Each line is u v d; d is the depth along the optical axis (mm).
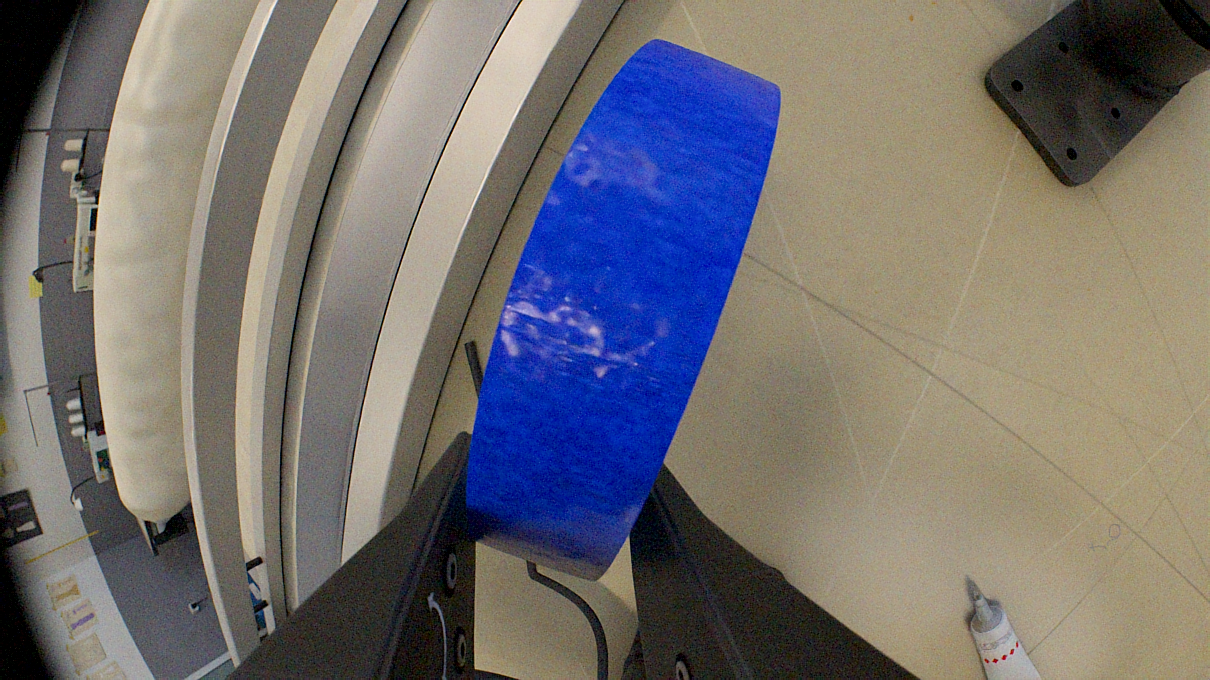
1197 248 152
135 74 179
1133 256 167
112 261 244
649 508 76
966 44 172
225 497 259
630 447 58
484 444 58
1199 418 165
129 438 324
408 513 59
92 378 1233
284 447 368
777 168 210
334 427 290
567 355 54
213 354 211
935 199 193
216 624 1843
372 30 233
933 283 201
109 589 1299
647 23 211
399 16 247
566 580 287
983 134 180
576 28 196
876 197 201
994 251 190
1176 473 173
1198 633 173
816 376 223
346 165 282
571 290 53
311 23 160
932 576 224
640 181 54
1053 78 154
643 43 214
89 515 1294
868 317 212
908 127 190
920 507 220
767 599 54
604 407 56
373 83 264
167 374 362
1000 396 200
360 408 273
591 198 53
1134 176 159
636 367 55
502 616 314
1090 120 153
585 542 67
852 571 235
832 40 190
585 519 63
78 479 1195
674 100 59
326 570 344
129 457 331
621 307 54
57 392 985
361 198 230
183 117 248
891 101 189
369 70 255
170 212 288
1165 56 106
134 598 1438
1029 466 201
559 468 59
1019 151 176
